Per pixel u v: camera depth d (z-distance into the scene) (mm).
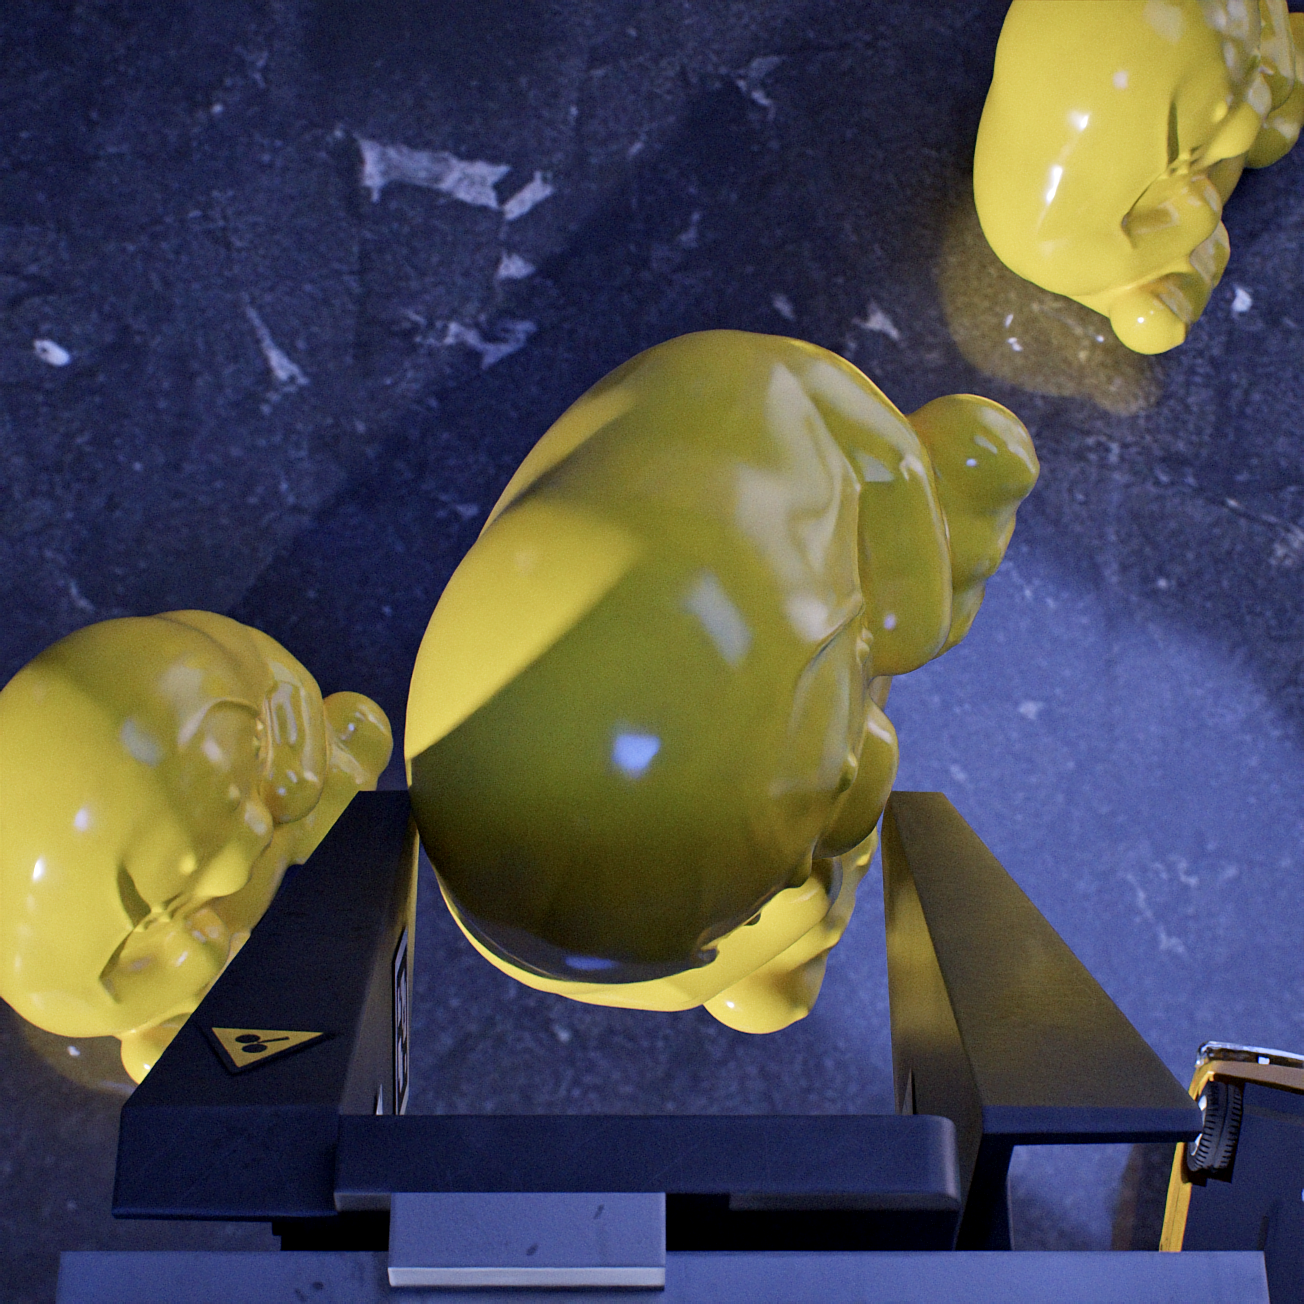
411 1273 250
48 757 525
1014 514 364
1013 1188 575
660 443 332
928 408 358
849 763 332
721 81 653
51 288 631
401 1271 250
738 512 324
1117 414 630
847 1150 256
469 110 648
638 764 316
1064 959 300
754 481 329
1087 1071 271
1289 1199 534
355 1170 254
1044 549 619
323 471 619
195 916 552
